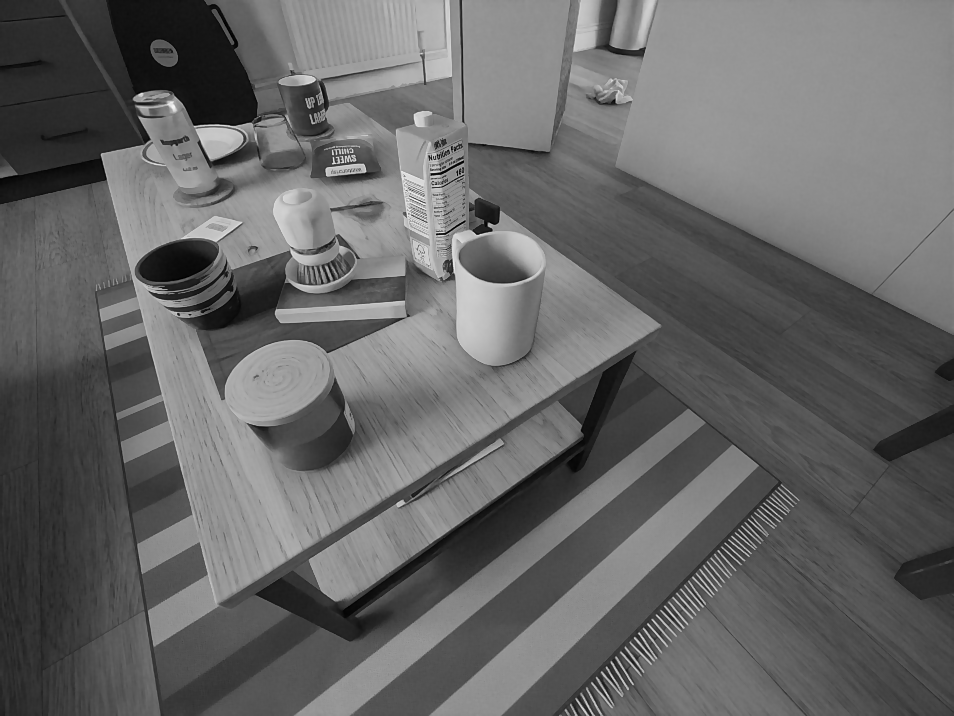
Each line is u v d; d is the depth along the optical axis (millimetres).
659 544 753
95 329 1103
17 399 953
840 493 826
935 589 673
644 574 719
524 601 690
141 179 769
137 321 1116
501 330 436
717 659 646
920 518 795
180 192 727
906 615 688
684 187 1558
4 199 1515
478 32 1569
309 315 514
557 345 503
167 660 633
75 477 831
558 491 816
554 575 717
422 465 398
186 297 455
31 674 625
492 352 462
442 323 526
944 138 981
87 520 776
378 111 2170
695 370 1032
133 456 856
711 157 1431
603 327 525
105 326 1103
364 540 620
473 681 621
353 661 635
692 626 675
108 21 1642
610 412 940
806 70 1129
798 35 1111
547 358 489
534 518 781
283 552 345
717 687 624
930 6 914
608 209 1539
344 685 616
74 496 806
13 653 642
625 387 987
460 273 412
